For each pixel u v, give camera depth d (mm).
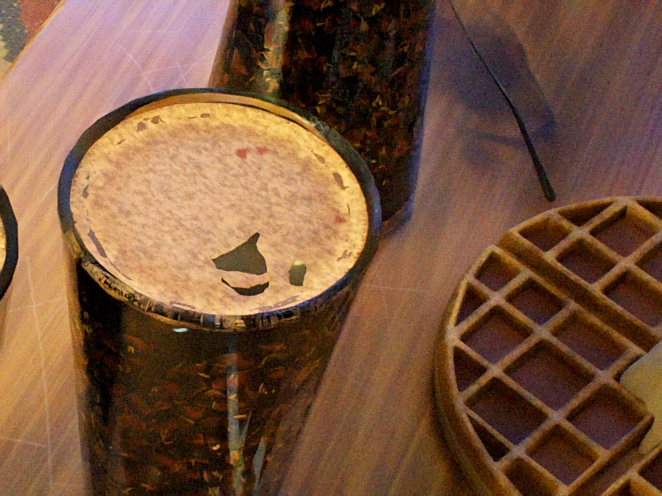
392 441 635
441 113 747
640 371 632
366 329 669
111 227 504
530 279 666
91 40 770
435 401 648
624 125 746
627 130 744
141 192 513
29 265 684
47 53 764
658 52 776
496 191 718
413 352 662
